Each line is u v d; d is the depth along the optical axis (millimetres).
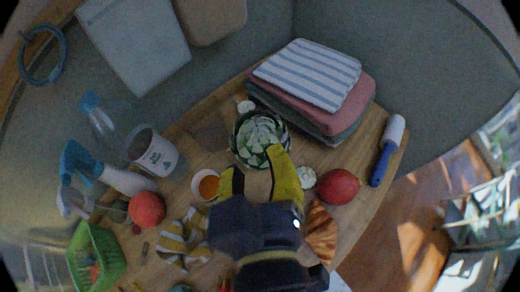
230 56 370
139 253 265
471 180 807
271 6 330
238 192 148
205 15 201
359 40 314
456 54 125
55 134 135
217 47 325
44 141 115
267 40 417
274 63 342
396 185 1013
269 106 376
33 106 74
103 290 175
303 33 430
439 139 272
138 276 236
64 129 150
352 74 312
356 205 286
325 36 383
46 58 66
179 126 377
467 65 112
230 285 195
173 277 243
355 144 348
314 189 313
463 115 175
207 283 239
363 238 883
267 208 95
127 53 173
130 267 245
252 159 239
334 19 319
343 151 344
